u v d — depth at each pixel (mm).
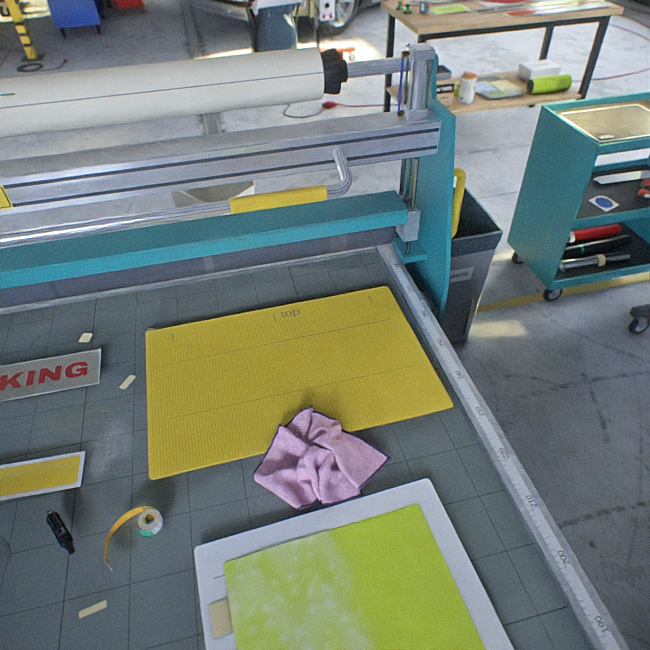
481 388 2239
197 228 1209
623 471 1941
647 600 1622
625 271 2546
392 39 3740
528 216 2550
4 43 6070
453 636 757
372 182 3534
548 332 2471
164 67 1041
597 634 758
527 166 2481
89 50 5799
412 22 3236
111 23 6581
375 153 1157
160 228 1212
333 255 1437
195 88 1050
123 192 1079
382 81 4892
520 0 3518
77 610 808
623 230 2821
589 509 1838
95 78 1017
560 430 2076
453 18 3278
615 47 5434
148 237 1187
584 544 1751
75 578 843
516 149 3831
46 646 774
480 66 5121
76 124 1050
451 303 2214
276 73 1072
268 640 759
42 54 5717
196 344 1196
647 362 2321
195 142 1092
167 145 1085
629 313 2370
